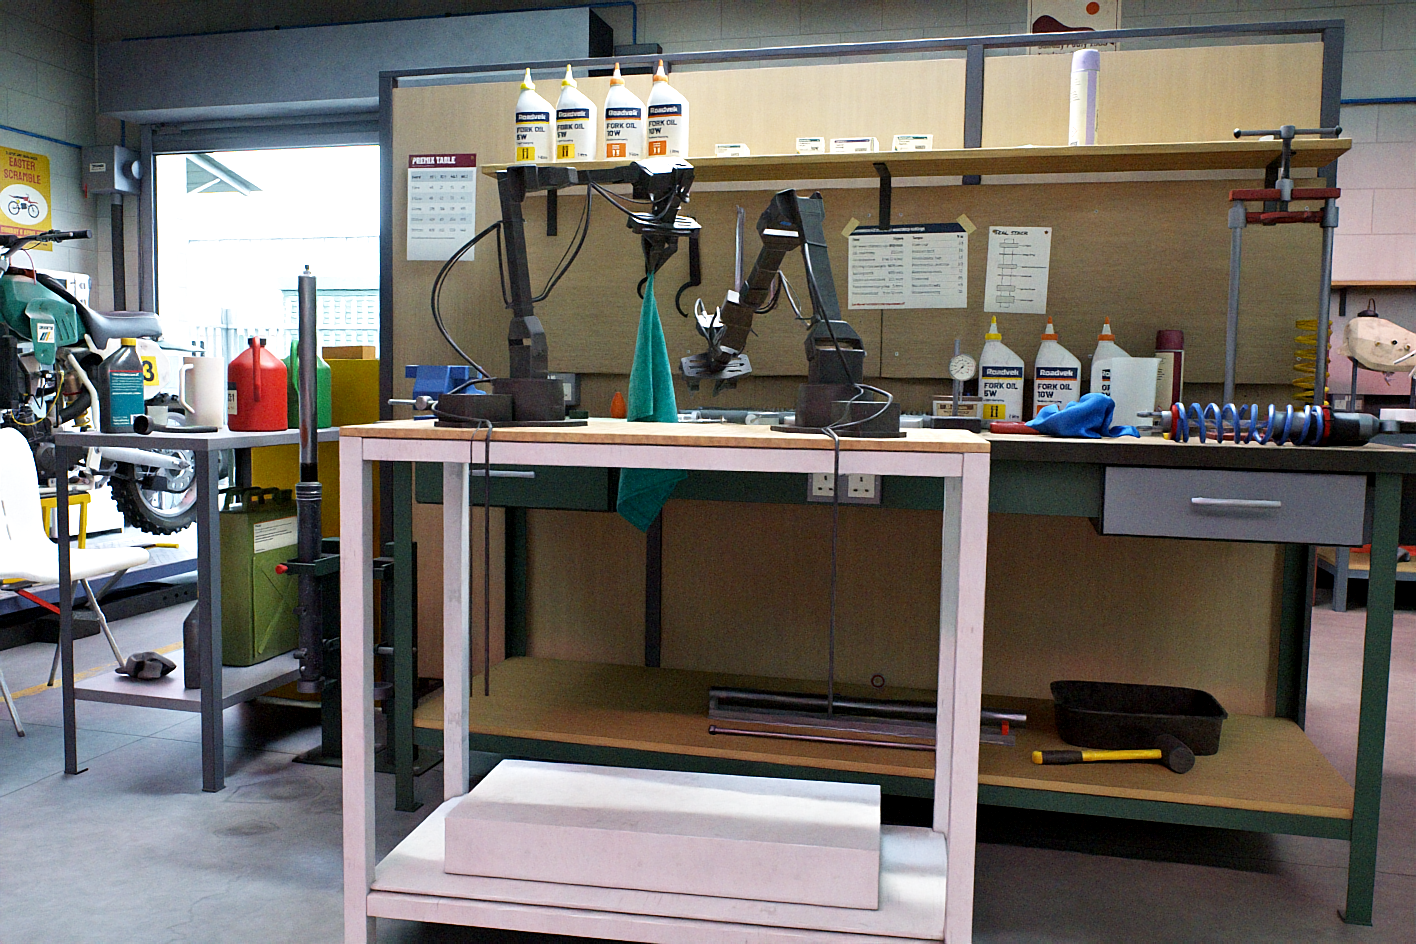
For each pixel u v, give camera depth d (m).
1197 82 2.712
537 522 3.217
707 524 3.094
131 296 7.490
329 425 3.253
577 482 2.437
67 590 2.780
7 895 2.153
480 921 1.859
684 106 2.879
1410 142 5.579
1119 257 2.748
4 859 2.313
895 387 2.942
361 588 1.845
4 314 4.298
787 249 2.110
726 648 3.105
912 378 2.930
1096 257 2.761
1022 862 2.399
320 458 3.434
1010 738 2.487
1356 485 2.062
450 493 2.273
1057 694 2.682
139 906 2.123
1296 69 2.656
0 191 6.766
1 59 6.737
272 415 3.005
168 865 2.305
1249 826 2.172
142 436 2.694
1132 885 2.293
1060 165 2.696
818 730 2.572
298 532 2.812
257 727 3.226
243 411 2.977
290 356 3.128
